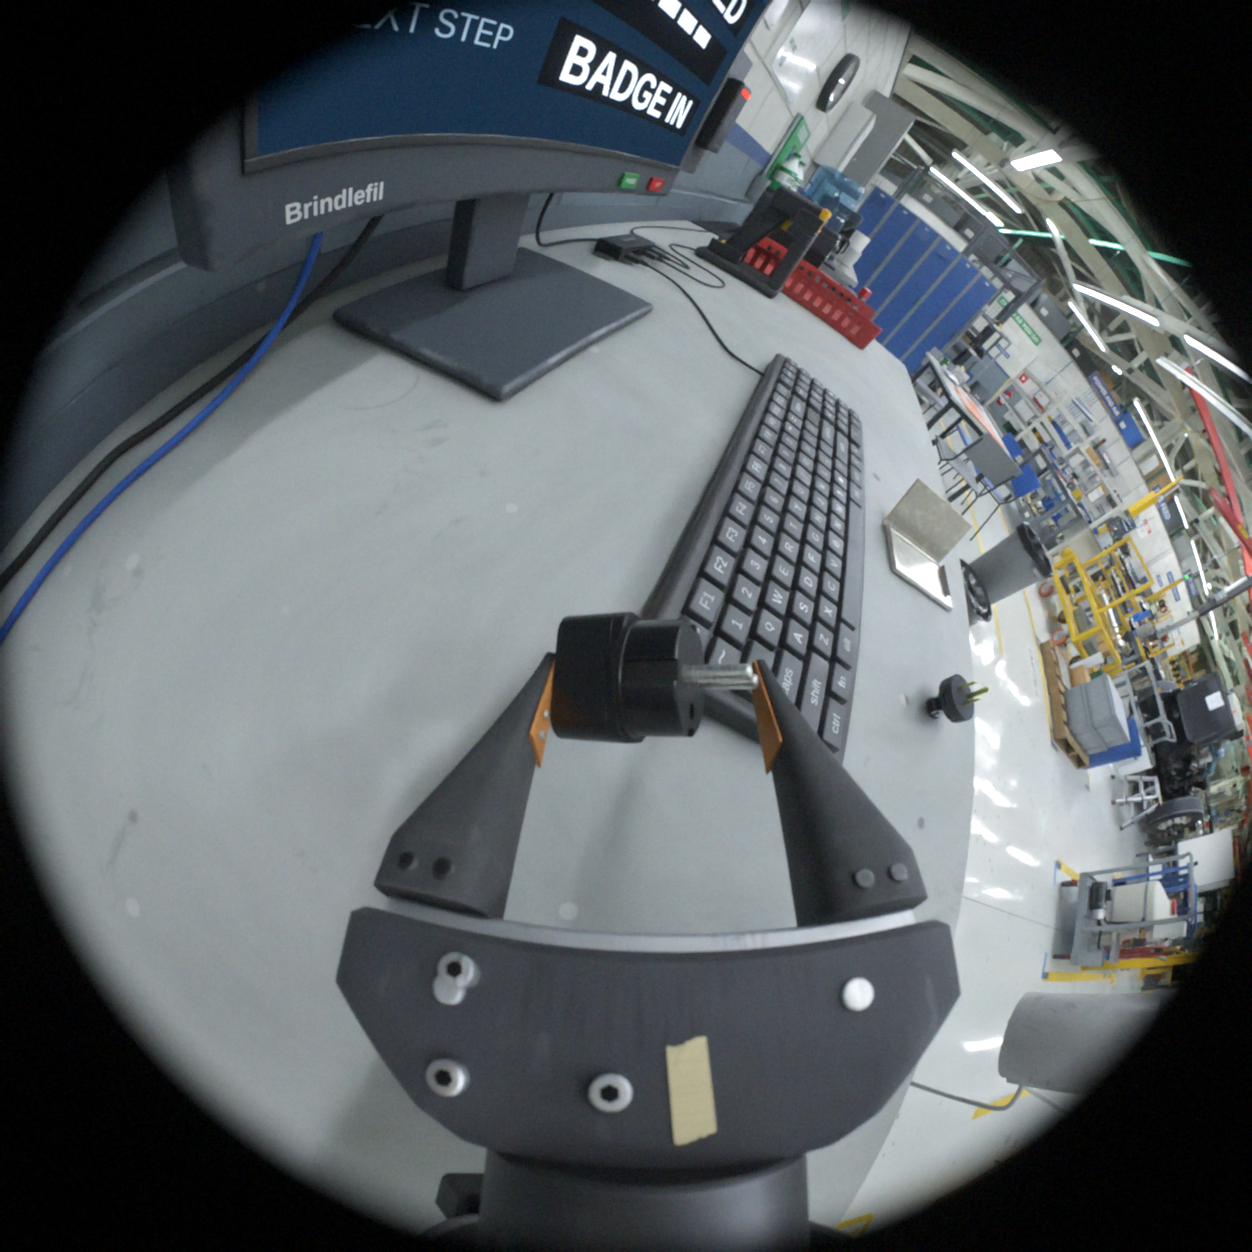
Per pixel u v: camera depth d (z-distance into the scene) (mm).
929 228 2613
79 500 102
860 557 281
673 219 719
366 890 117
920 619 318
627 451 264
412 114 84
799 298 666
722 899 164
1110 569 2668
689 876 164
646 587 222
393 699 152
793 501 270
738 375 381
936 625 326
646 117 194
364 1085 76
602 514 232
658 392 310
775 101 570
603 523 230
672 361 344
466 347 237
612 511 236
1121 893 1350
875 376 629
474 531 198
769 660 202
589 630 127
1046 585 3318
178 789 97
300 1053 73
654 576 227
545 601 197
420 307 243
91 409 98
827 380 490
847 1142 107
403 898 69
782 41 331
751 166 852
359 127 72
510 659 179
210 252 66
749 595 214
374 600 165
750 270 606
